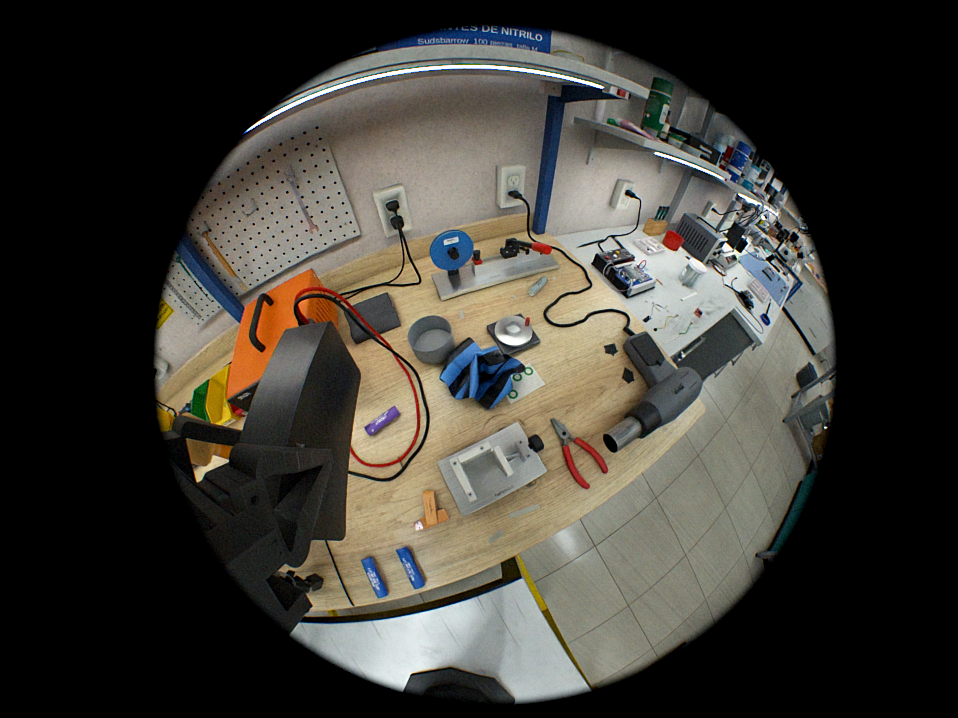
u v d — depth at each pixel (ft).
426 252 1.893
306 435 0.357
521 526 0.972
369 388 1.312
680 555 2.803
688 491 3.416
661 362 1.246
